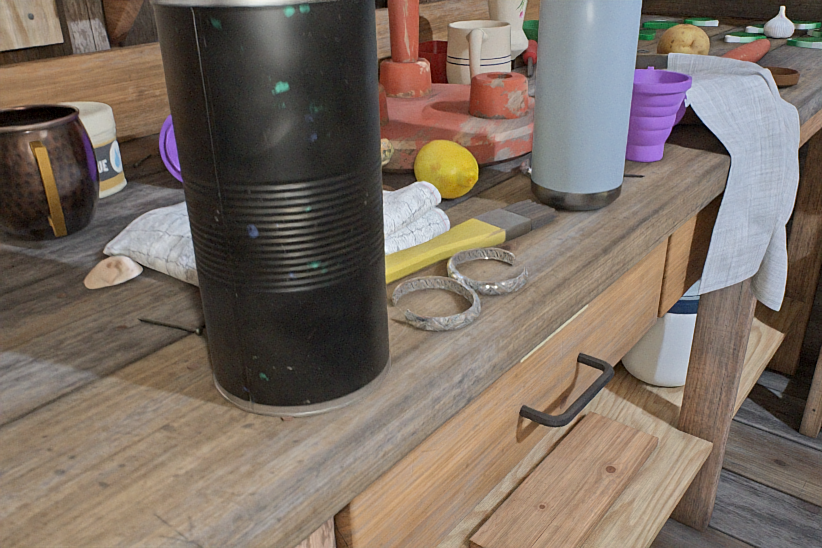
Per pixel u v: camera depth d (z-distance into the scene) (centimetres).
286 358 35.8
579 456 131.0
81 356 43.2
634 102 71.7
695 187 69.1
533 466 131.7
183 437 36.1
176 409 38.2
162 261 51.8
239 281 34.3
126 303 49.3
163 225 54.3
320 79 30.7
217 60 29.8
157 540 30.0
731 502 152.4
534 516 118.0
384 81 90.2
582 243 56.6
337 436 35.9
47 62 77.6
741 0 178.9
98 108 69.4
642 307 73.6
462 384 42.9
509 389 53.8
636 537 115.9
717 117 79.8
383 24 116.8
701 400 134.6
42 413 38.1
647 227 61.3
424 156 64.5
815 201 175.0
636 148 74.7
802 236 179.7
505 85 77.5
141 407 38.4
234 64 29.7
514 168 74.3
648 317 76.0
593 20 55.2
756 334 171.4
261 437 35.9
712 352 129.8
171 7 29.7
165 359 42.7
